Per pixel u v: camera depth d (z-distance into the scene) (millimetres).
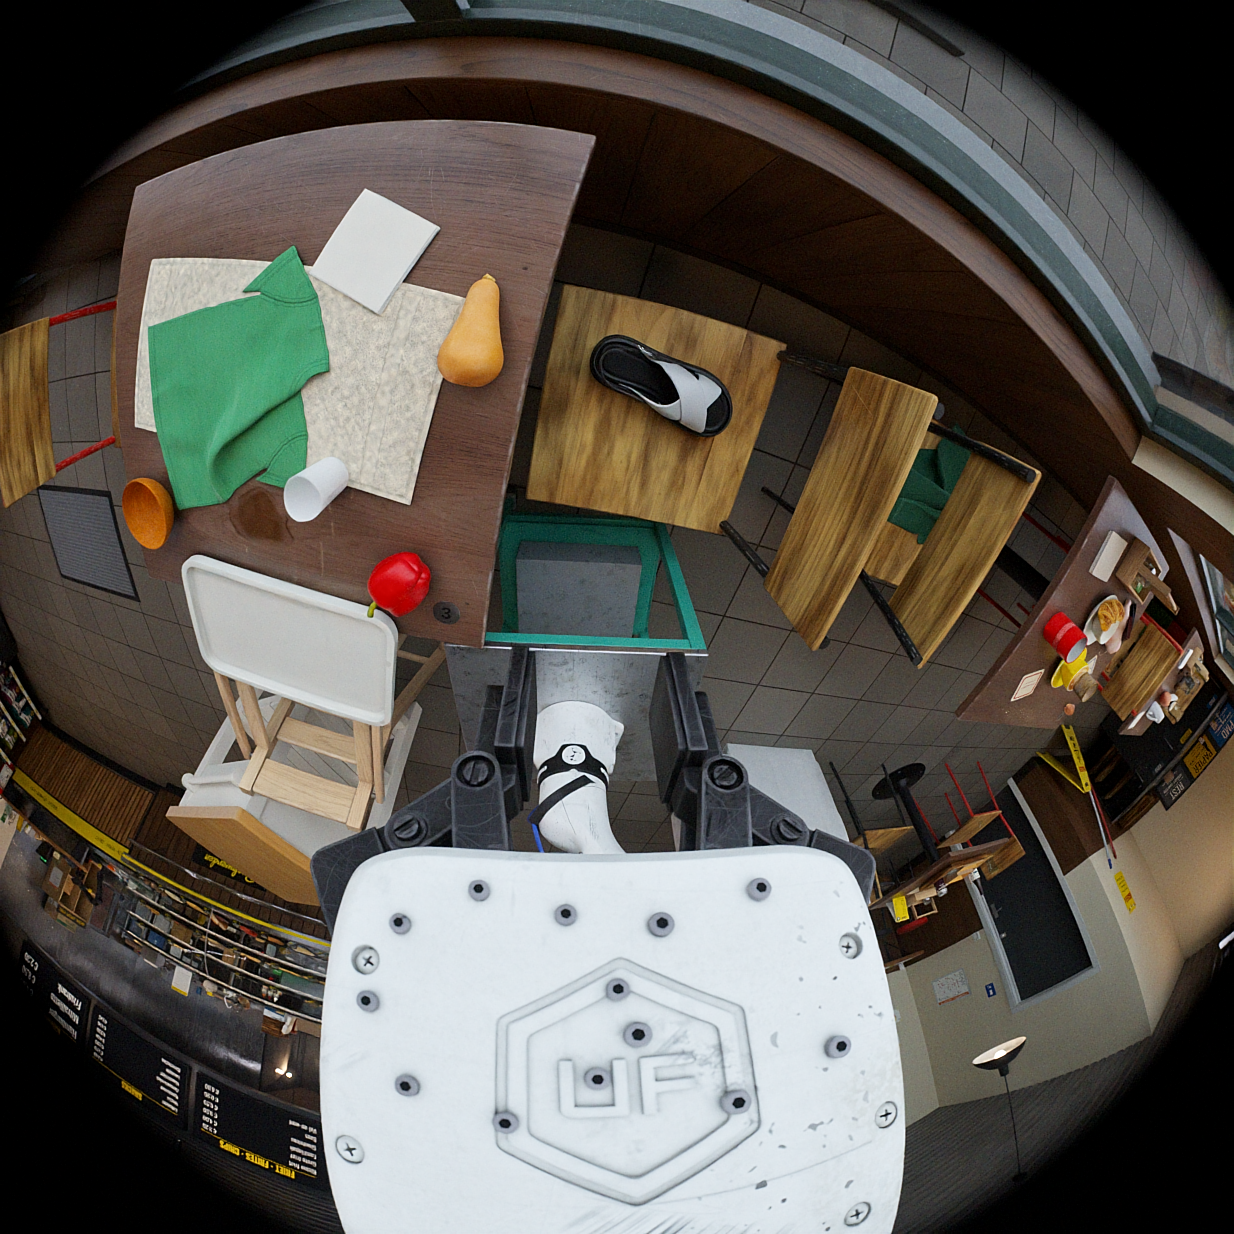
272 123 193
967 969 2547
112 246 369
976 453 561
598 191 566
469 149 271
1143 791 1998
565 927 61
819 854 75
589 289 596
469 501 529
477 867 68
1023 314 347
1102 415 415
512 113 288
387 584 515
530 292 385
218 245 263
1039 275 287
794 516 645
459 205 313
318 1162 917
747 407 729
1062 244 264
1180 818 1629
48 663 1521
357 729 777
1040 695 899
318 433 445
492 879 66
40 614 1268
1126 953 1131
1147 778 1996
